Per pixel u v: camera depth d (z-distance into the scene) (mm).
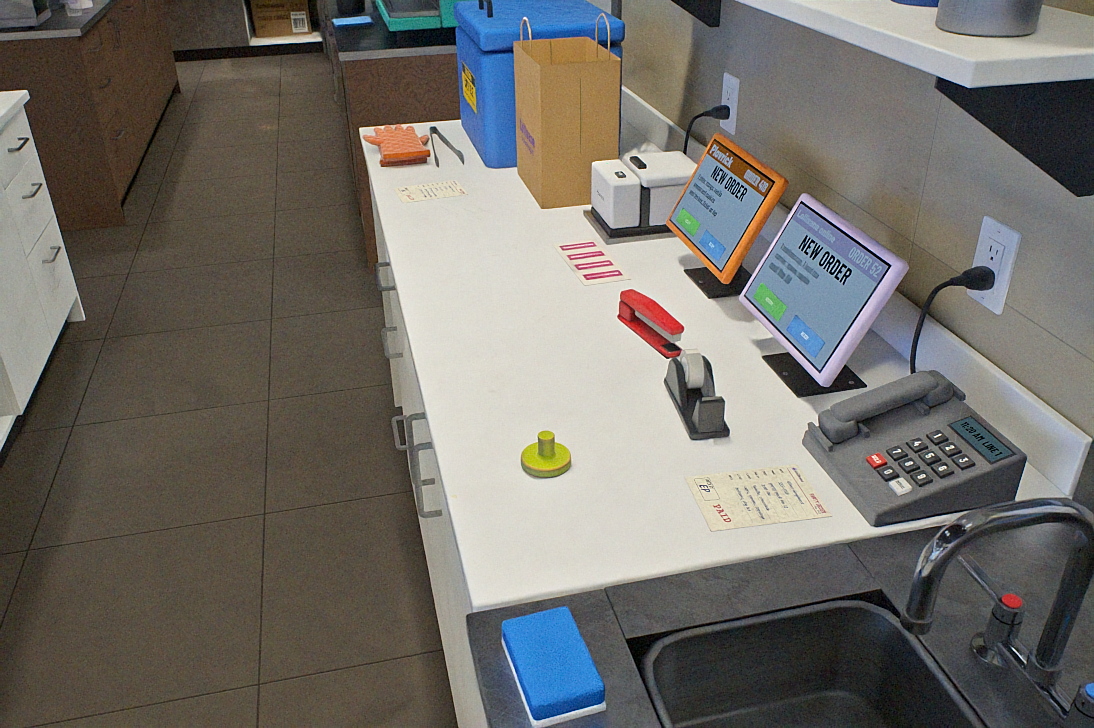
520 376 1375
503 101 2137
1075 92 964
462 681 1486
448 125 2552
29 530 2476
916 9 1050
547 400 1316
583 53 2086
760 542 1048
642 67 2438
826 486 1135
